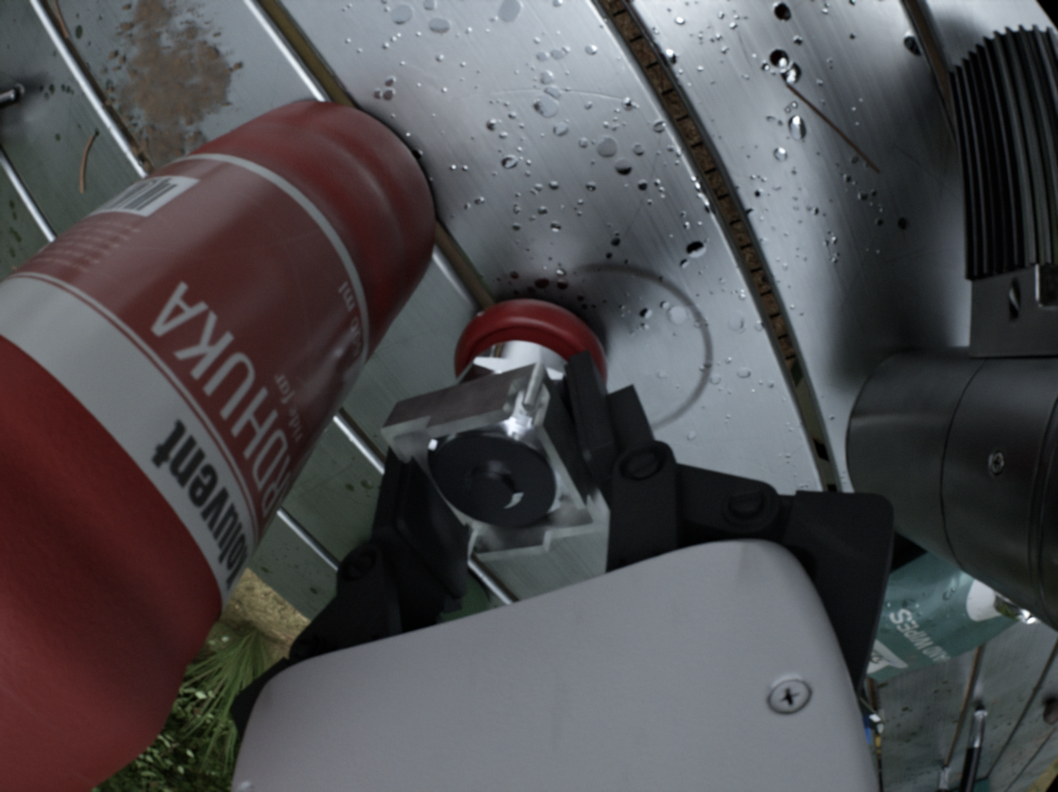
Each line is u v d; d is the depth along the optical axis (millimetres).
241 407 85
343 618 114
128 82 149
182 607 72
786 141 128
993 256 90
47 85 151
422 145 151
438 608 134
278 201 104
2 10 127
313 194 113
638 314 170
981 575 86
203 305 83
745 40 115
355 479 244
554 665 75
